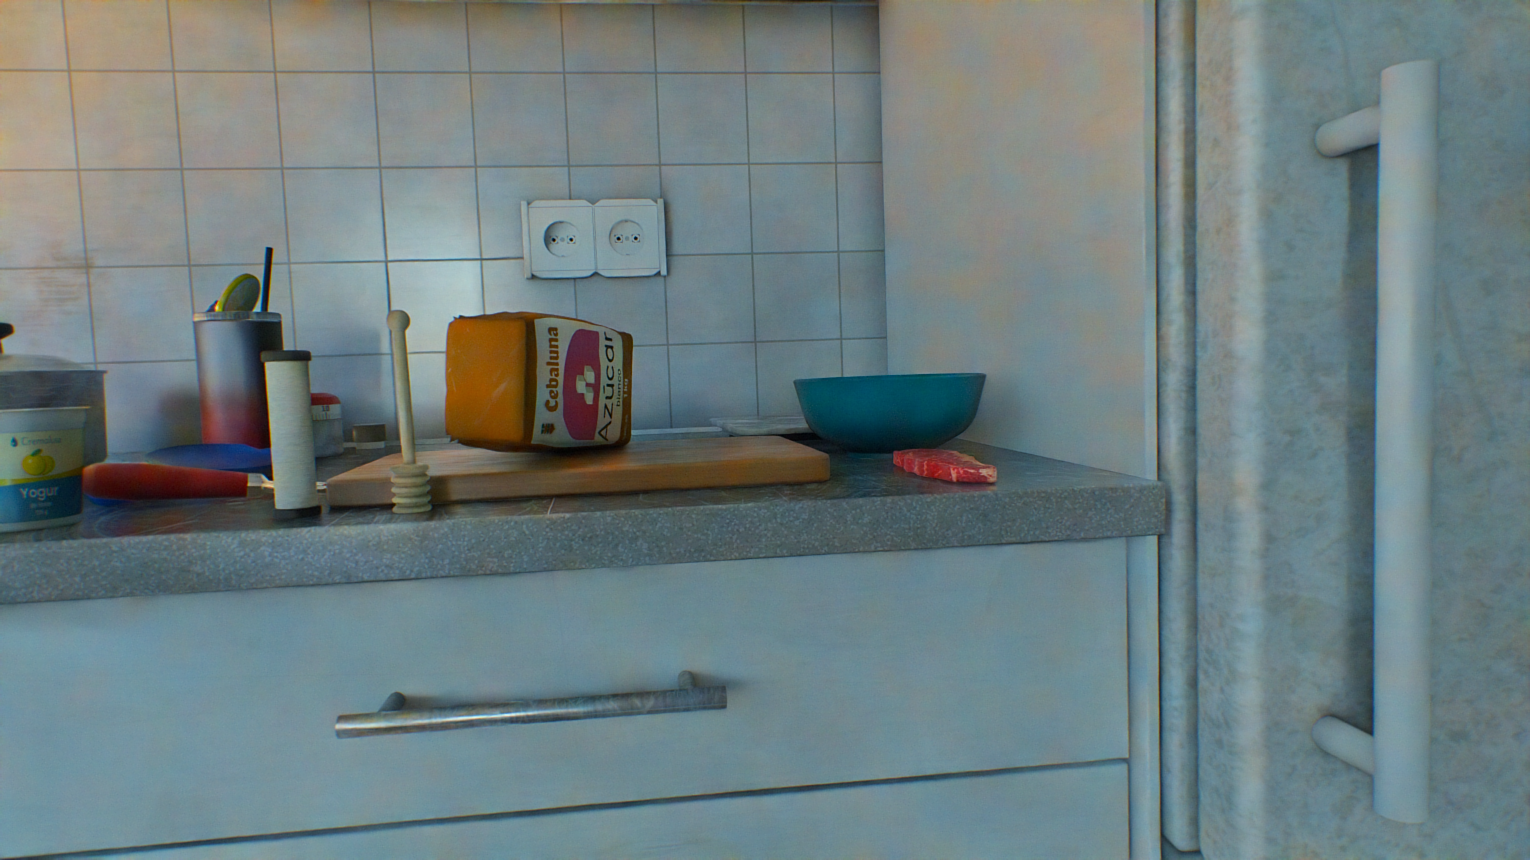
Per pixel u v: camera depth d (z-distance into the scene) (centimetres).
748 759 58.0
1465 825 53.0
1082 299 65.0
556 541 51.8
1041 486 55.8
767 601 57.5
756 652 57.6
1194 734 57.7
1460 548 51.8
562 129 109.6
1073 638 60.0
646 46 110.1
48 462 52.8
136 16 103.6
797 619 57.8
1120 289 59.9
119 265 105.0
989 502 54.6
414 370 109.4
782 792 58.6
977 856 60.2
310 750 54.9
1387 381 44.9
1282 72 48.8
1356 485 50.8
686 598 56.9
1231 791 52.5
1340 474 50.7
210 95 105.0
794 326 114.2
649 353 112.4
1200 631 54.7
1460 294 50.8
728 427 94.0
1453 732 52.5
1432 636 52.0
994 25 78.3
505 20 108.1
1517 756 53.0
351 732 50.8
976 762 59.8
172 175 105.0
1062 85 66.6
